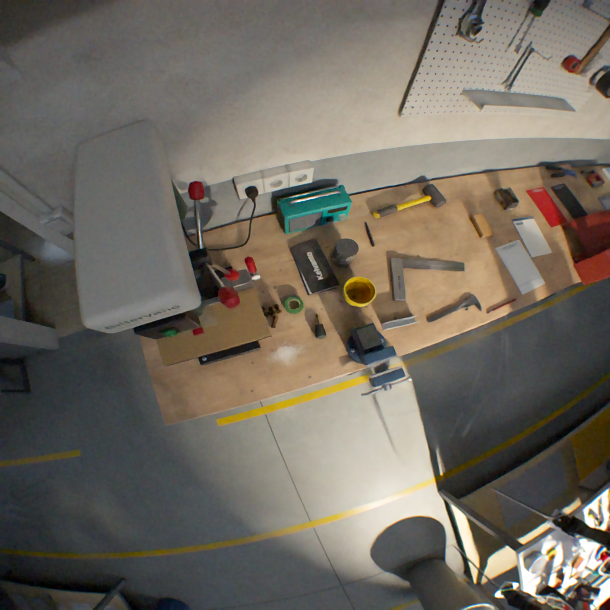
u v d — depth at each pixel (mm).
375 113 713
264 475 1631
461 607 877
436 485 1612
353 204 1112
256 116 628
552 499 1387
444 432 1712
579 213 1159
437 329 984
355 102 657
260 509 1567
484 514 1390
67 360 1787
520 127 882
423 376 1812
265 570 1435
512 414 1737
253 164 807
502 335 1891
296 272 1030
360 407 1757
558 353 1857
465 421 1730
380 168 1006
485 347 1867
